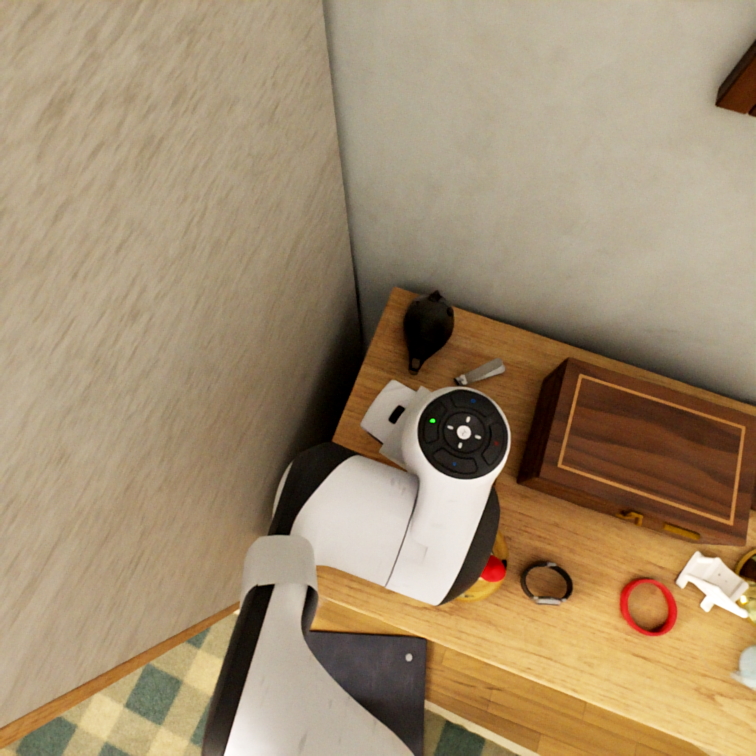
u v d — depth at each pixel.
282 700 0.238
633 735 1.362
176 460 0.415
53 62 0.193
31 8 0.178
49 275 0.226
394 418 0.507
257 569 0.312
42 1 0.181
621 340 0.749
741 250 0.501
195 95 0.281
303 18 0.369
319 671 0.258
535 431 0.692
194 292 0.352
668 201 0.476
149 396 0.341
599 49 0.368
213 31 0.277
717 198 0.454
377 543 0.374
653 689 0.636
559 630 0.654
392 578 0.380
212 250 0.356
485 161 0.510
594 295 0.664
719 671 0.643
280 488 0.398
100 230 0.246
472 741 1.346
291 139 0.418
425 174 0.560
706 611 0.664
